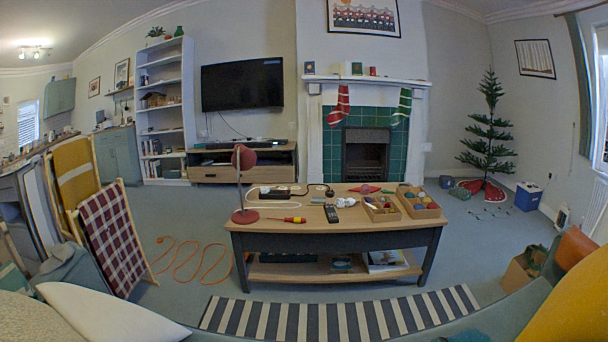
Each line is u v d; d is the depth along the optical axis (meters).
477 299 0.874
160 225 1.756
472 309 0.820
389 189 1.365
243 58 2.522
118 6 1.532
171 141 2.807
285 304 1.057
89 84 2.530
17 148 0.991
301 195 1.293
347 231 0.974
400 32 2.079
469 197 2.109
